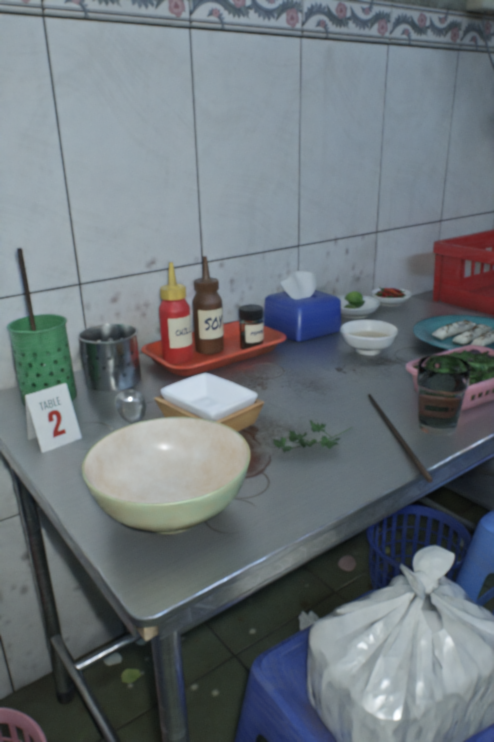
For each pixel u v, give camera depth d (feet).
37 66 2.867
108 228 3.329
